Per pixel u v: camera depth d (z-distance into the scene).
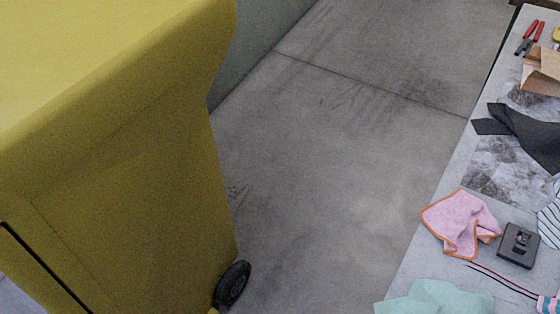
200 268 1.511
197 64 0.971
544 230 0.976
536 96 1.234
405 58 2.744
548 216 0.994
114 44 0.814
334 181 2.193
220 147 2.369
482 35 2.845
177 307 1.496
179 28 0.878
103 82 0.781
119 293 1.139
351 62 2.746
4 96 0.734
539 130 1.118
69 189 0.845
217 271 1.641
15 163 0.707
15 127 0.693
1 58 0.800
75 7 0.899
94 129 0.810
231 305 1.831
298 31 2.971
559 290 0.889
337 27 2.976
